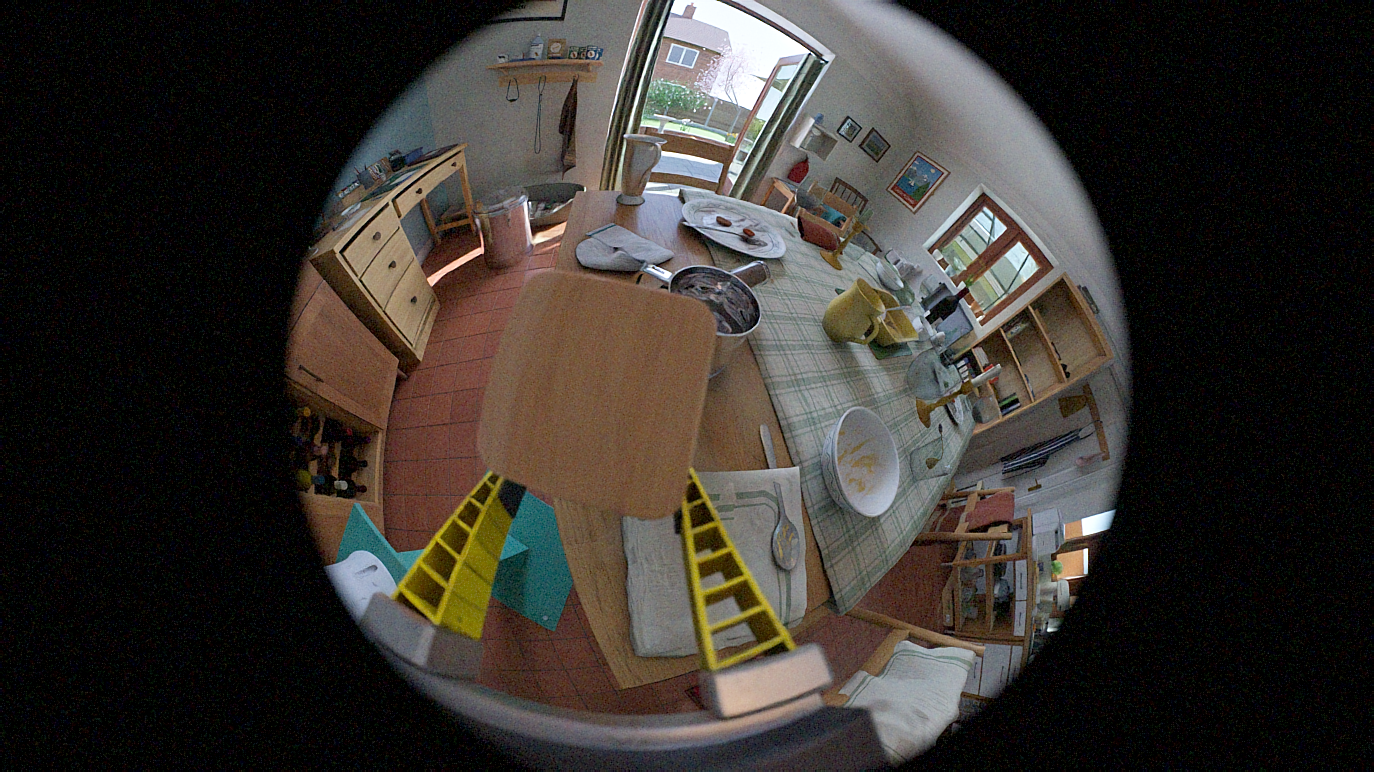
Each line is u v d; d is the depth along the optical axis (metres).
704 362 0.067
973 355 1.412
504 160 0.937
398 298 0.451
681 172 2.586
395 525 0.350
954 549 1.336
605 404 0.059
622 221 0.416
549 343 0.058
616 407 0.060
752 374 0.344
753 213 0.620
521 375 0.054
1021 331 0.904
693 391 0.065
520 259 1.132
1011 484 0.992
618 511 0.056
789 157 1.646
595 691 0.390
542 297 0.058
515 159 0.984
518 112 0.656
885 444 0.313
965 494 0.611
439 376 0.717
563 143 1.011
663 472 0.060
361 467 0.262
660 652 0.147
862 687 0.156
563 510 0.195
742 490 0.259
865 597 0.921
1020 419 0.981
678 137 0.597
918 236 1.680
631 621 0.160
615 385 0.061
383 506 0.344
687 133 3.483
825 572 0.245
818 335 0.440
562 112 0.807
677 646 0.155
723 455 0.278
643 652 0.141
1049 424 0.692
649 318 0.065
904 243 1.866
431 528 0.454
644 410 0.061
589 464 0.056
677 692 0.482
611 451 0.058
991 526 0.363
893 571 1.048
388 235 0.293
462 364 0.795
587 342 0.060
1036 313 0.673
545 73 0.483
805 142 1.389
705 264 0.423
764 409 0.325
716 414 0.298
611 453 0.058
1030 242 0.648
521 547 0.582
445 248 0.959
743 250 0.456
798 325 0.427
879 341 0.508
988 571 0.725
